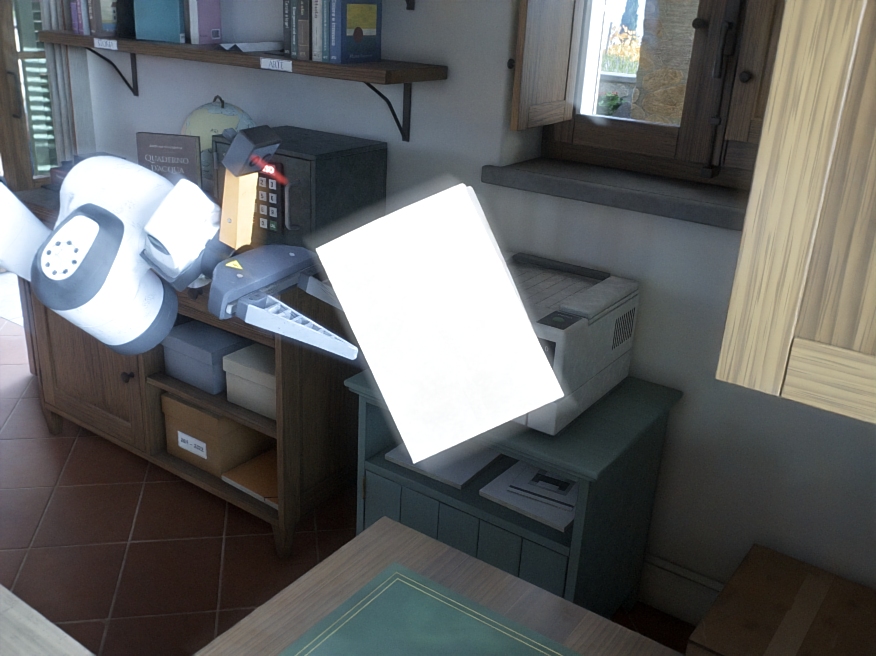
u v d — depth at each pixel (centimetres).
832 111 56.8
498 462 198.2
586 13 199.9
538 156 220.3
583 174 201.3
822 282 60.4
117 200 86.1
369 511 199.9
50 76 280.7
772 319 62.9
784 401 181.5
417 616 94.1
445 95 209.5
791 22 56.8
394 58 215.3
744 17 179.3
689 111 191.9
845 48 55.4
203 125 227.3
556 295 180.6
